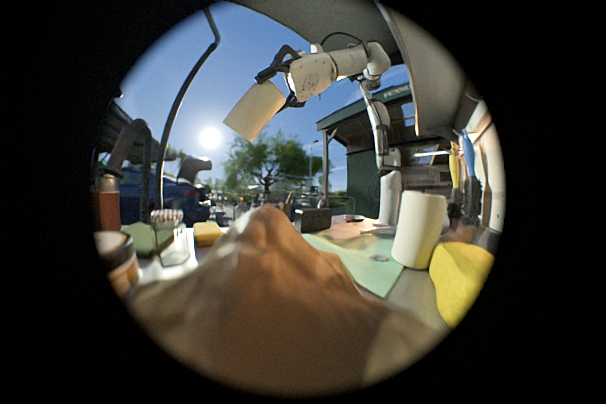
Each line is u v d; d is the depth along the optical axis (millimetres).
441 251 70
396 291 80
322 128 2269
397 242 149
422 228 109
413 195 129
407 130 1635
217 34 278
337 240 268
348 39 287
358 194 2614
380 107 339
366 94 362
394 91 982
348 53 130
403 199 154
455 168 159
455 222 183
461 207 144
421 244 106
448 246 69
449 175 2050
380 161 401
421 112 191
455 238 139
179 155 6375
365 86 352
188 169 2084
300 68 140
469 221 82
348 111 1710
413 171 3281
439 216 94
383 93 1130
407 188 3504
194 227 200
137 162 2867
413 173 3284
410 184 3399
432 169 2617
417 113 203
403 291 76
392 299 71
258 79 145
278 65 129
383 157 373
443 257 61
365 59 136
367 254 182
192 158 1747
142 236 101
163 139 342
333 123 2023
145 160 246
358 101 1516
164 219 89
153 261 77
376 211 2209
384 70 153
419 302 51
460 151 145
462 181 159
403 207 151
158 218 83
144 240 95
